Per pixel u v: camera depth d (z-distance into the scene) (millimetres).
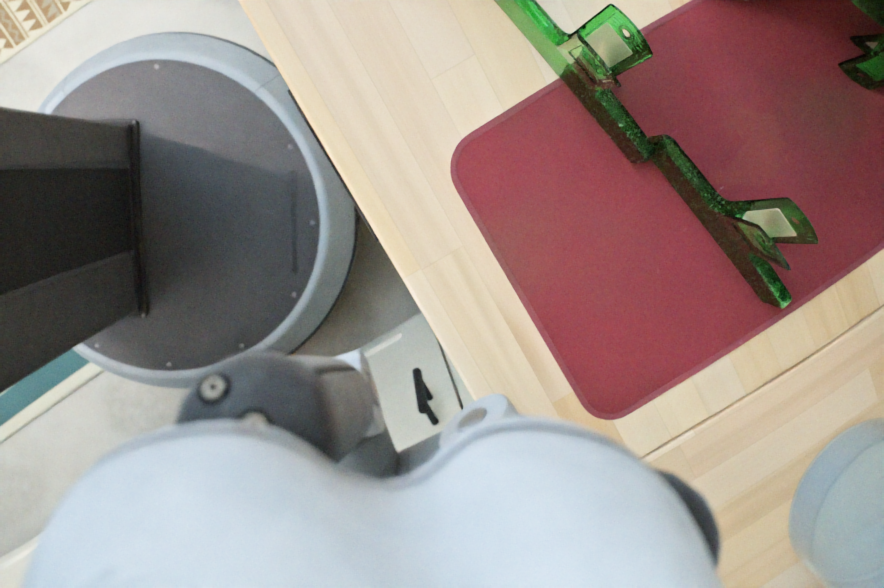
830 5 359
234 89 941
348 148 347
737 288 388
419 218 360
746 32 357
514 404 389
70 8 1108
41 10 1102
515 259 368
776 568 439
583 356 385
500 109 353
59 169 705
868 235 392
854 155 380
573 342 383
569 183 363
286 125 961
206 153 955
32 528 1308
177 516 51
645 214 372
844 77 369
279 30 331
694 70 358
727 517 424
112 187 869
